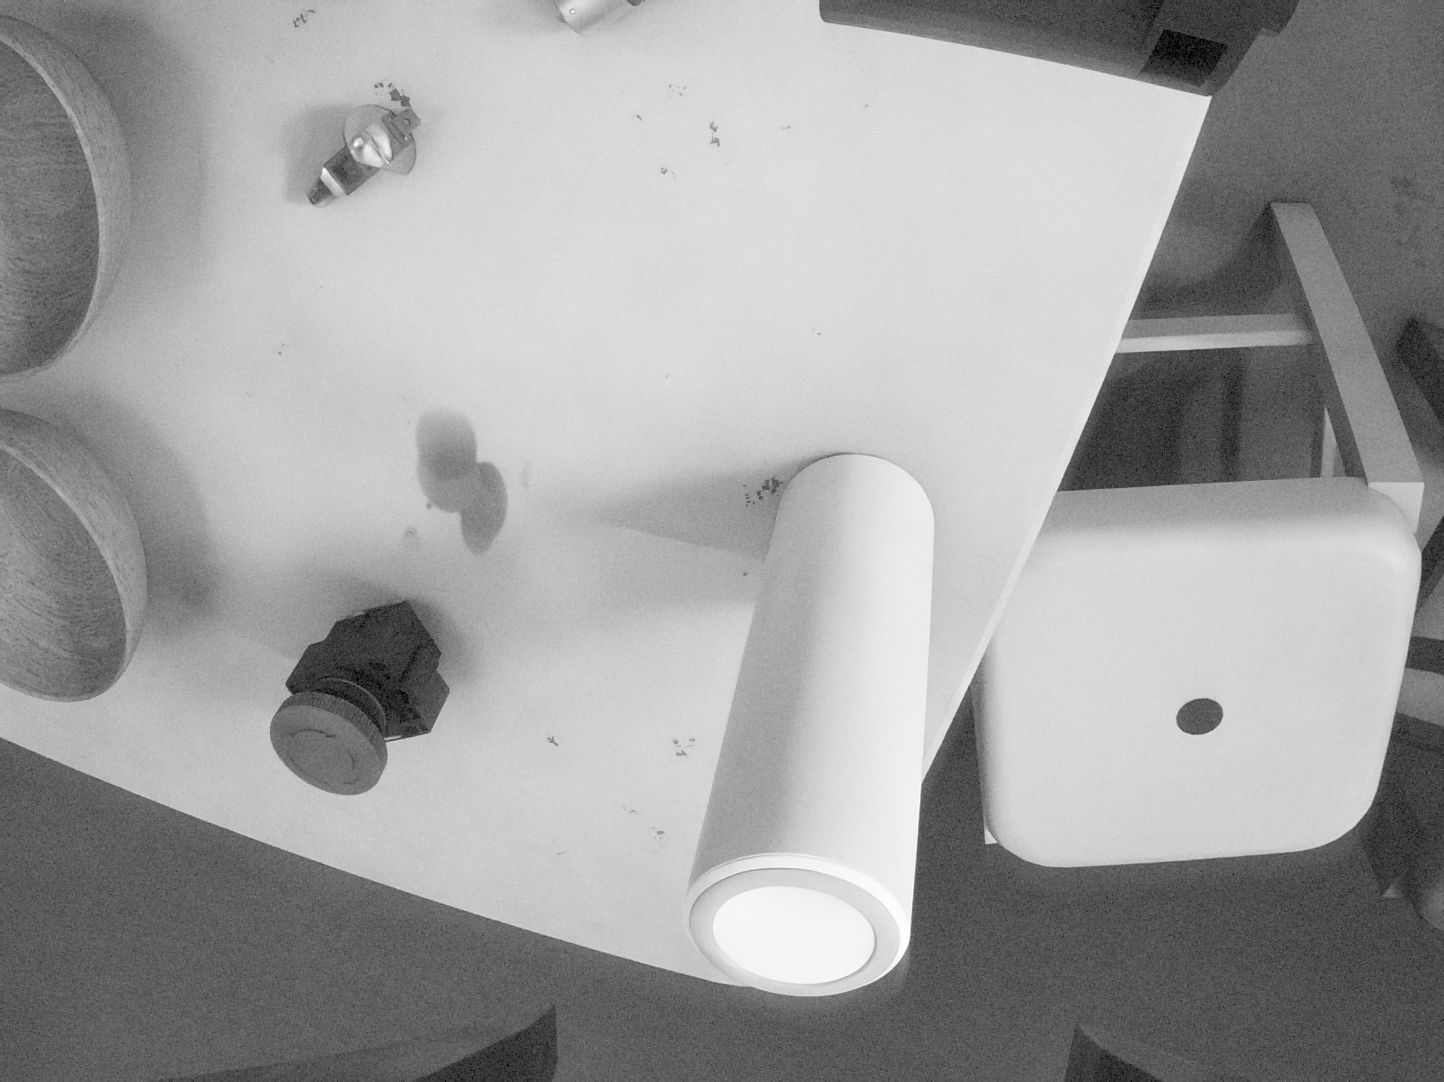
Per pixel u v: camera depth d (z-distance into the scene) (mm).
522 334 360
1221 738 746
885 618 304
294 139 334
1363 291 991
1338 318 803
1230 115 930
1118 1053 136
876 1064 841
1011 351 336
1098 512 694
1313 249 887
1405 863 832
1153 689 732
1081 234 312
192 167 344
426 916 886
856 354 346
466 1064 127
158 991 783
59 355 326
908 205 317
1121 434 1126
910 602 317
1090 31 158
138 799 915
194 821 911
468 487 394
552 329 358
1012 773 785
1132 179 300
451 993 836
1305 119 915
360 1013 808
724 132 315
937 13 163
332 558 424
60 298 349
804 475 363
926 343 340
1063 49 165
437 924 882
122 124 338
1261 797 767
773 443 367
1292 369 1051
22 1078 696
